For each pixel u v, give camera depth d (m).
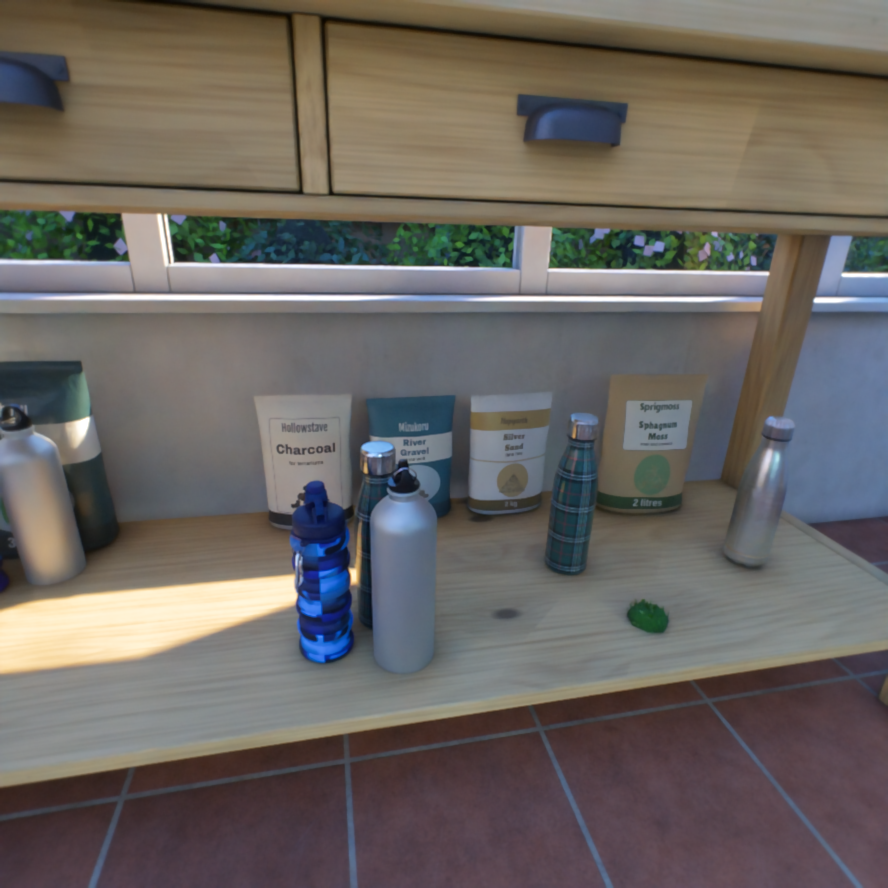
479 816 0.737
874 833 0.731
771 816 0.749
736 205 0.503
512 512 1.100
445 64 0.414
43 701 0.646
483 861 0.685
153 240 0.988
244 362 1.051
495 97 0.429
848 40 0.427
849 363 1.350
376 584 0.669
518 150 0.447
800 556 0.989
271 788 0.766
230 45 0.383
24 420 0.784
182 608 0.808
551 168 0.458
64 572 0.857
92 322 0.972
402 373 1.124
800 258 1.057
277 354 1.058
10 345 0.958
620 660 0.735
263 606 0.818
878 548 1.410
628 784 0.786
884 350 1.357
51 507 0.820
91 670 0.693
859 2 0.418
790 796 0.776
